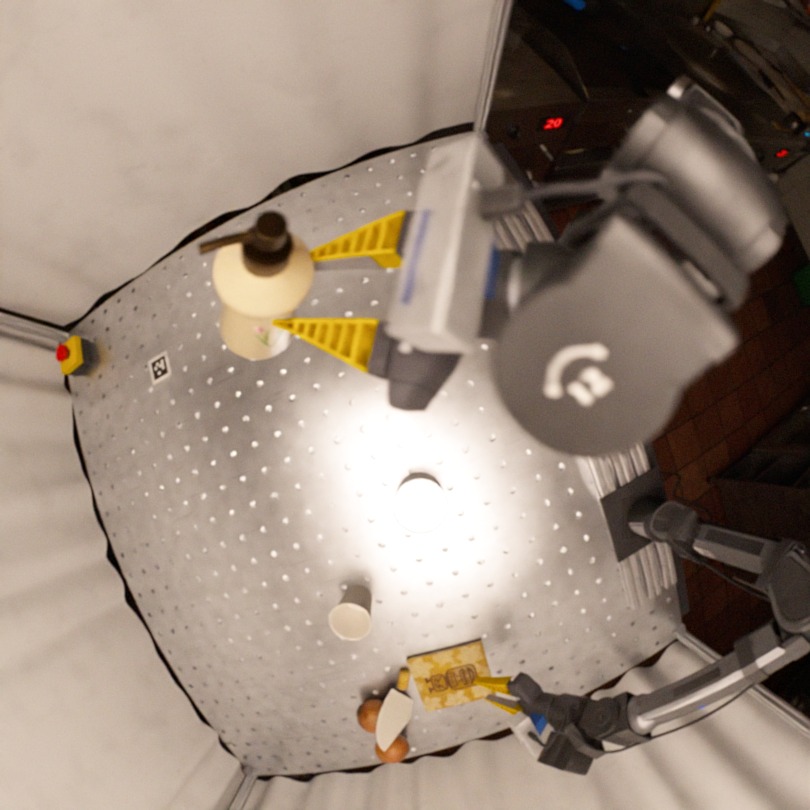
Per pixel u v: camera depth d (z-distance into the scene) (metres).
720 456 1.526
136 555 0.622
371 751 0.600
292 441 0.635
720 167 0.082
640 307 0.082
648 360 0.088
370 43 0.383
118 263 0.577
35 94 0.166
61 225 0.391
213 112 0.398
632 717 0.284
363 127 0.584
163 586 0.619
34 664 0.294
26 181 0.266
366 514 0.628
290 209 0.657
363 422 0.636
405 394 0.184
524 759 0.513
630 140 0.095
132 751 0.365
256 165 0.569
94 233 0.466
